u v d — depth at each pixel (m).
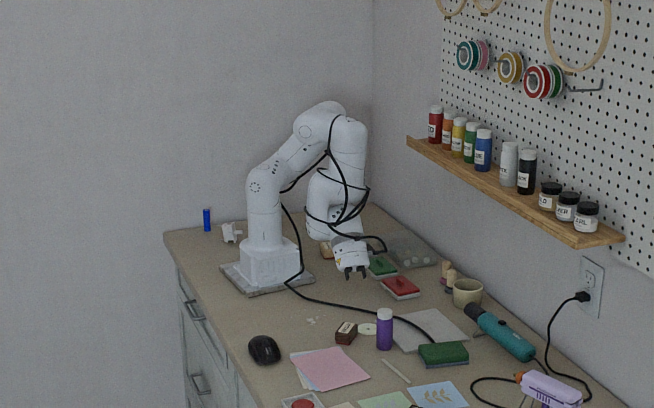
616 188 1.606
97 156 2.420
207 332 2.283
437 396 1.738
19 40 2.246
